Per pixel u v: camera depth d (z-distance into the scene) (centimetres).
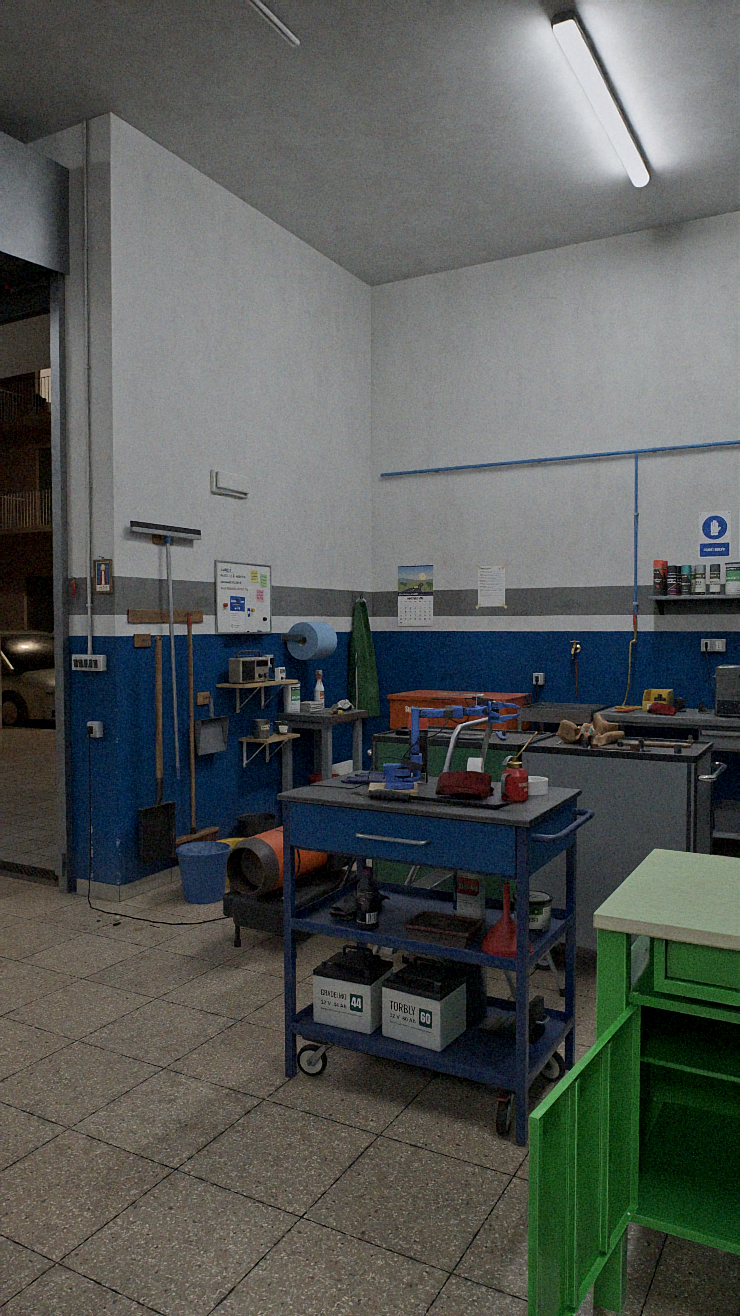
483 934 270.4
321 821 270.1
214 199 524.1
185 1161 237.8
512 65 414.7
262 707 572.8
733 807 559.5
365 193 540.3
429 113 454.5
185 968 372.9
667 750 354.6
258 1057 295.7
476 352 651.5
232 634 545.3
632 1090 185.6
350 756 673.3
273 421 580.1
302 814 273.3
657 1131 215.0
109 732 463.8
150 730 483.3
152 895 473.9
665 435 589.3
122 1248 203.9
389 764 277.4
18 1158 238.8
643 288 592.9
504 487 644.5
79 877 478.0
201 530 518.4
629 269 596.8
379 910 293.6
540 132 472.5
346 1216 215.3
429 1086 276.7
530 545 636.6
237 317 545.2
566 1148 155.4
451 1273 195.8
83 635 470.6
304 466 612.9
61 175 461.1
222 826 539.0
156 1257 201.0
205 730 516.5
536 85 430.4
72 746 477.2
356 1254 202.0
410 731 292.0
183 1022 322.0
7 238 432.7
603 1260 169.8
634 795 342.6
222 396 533.6
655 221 578.5
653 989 185.5
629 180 524.3
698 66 414.8
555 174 517.4
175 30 388.5
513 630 644.8
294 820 274.8
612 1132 175.9
